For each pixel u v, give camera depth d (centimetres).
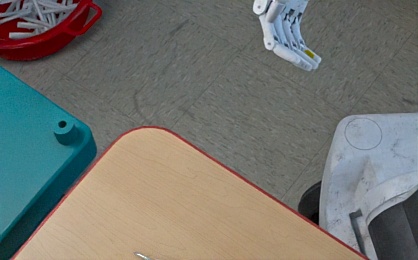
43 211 111.0
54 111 112.8
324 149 173.4
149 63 178.7
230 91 177.4
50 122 112.0
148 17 184.1
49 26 172.0
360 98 179.8
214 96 176.5
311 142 173.8
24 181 107.8
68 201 96.3
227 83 178.2
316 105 177.9
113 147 99.9
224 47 182.2
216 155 170.4
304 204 152.8
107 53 178.9
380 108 179.1
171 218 96.7
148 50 180.2
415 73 184.1
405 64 184.9
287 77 180.3
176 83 177.0
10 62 175.9
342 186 131.4
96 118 171.6
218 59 180.7
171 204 97.4
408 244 116.3
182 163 99.9
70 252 93.6
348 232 130.6
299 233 97.4
